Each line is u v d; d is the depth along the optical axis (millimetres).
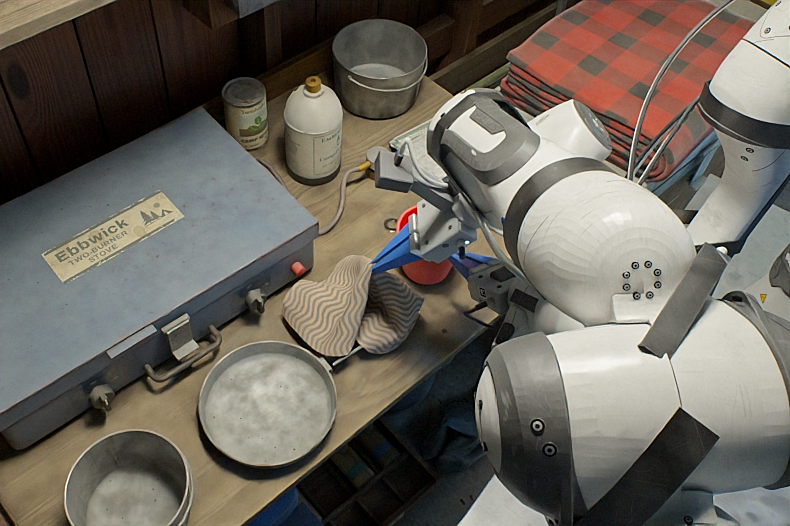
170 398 1149
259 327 1227
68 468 1080
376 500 1846
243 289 1185
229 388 1159
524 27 2071
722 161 1783
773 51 776
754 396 456
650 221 508
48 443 1102
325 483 1869
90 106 1403
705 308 502
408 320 1164
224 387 1160
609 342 482
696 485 466
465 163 724
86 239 1167
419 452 1952
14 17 790
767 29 787
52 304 1096
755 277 1358
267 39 1470
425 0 1897
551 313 935
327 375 1146
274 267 1204
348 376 1178
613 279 507
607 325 508
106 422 1123
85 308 1093
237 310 1212
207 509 1049
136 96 1463
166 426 1122
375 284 1144
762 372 462
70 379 1043
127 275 1129
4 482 1066
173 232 1180
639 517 457
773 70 776
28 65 1266
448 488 1897
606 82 1479
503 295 1022
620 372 465
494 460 492
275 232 1184
